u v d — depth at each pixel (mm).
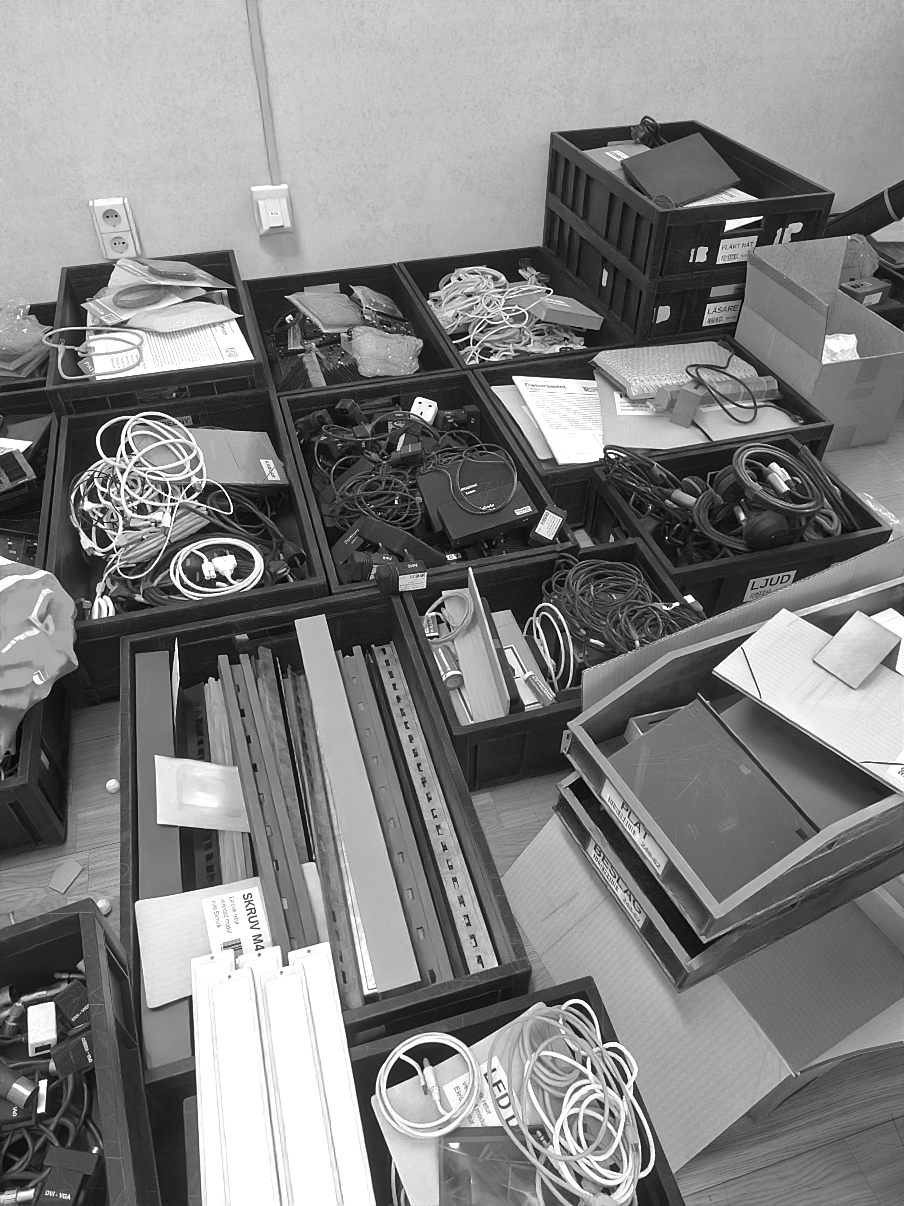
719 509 1408
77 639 1150
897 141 2346
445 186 2083
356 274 2116
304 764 1088
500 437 1564
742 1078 784
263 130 1888
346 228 2084
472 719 1130
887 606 1006
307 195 2007
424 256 2187
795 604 991
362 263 2154
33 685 1012
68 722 1216
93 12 1665
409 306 2024
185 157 1881
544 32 1914
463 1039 806
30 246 1914
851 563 1003
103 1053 657
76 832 1098
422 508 1435
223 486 1463
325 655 1147
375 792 1062
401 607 1201
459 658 1151
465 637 1180
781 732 870
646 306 1748
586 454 1521
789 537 1283
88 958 712
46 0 1633
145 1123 715
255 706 1117
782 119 2210
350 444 1545
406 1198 756
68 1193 635
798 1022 918
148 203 1922
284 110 1873
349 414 1641
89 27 1679
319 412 1622
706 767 813
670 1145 821
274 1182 672
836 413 1683
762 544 1282
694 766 816
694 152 1936
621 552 1314
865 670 828
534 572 1289
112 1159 605
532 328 2089
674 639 912
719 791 799
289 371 1947
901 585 986
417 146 2002
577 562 1255
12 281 1952
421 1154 696
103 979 706
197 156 1886
